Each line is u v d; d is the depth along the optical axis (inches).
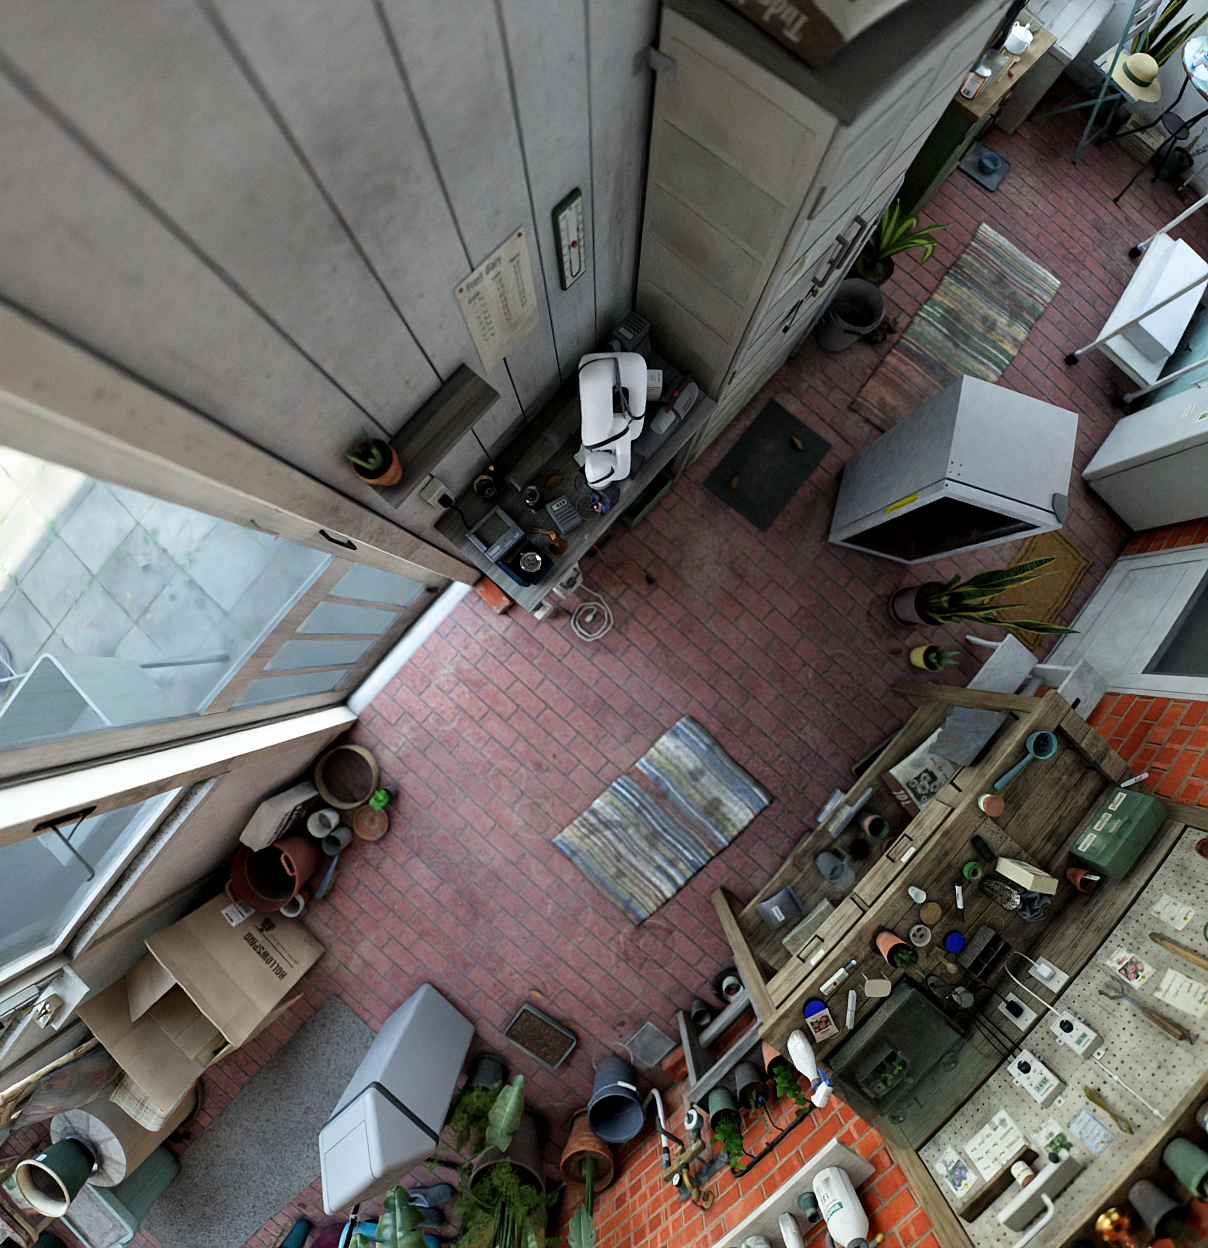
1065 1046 44.78
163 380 23.29
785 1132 63.58
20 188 13.75
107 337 19.77
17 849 40.65
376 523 48.75
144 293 19.77
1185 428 71.23
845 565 92.56
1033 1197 35.12
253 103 17.61
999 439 59.24
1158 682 66.73
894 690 90.59
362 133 22.01
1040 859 57.03
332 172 22.40
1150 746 61.41
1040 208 95.33
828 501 93.06
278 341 27.10
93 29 12.10
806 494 93.18
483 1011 89.69
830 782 90.72
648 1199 71.56
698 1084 72.02
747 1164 63.73
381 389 36.97
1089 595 91.54
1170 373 87.68
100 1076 63.92
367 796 89.04
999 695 65.87
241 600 47.49
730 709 91.59
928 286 94.75
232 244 21.30
